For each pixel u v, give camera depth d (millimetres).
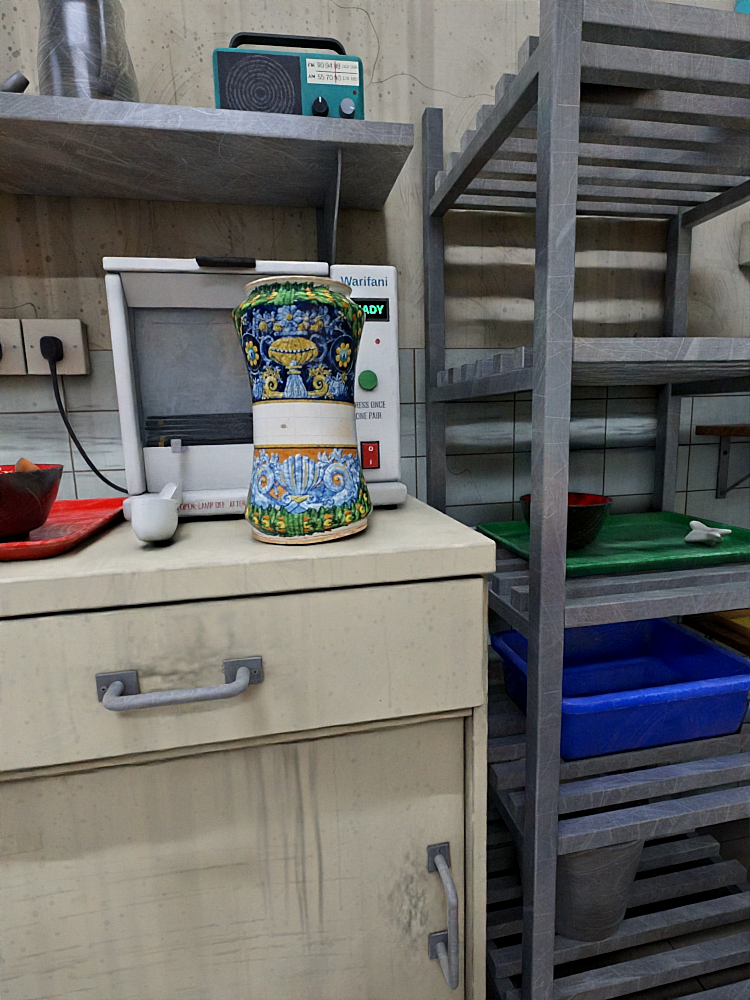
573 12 480
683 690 737
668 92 630
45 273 825
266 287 494
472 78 902
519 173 787
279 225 879
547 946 643
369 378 688
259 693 494
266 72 712
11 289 819
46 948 532
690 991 876
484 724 566
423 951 622
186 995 571
